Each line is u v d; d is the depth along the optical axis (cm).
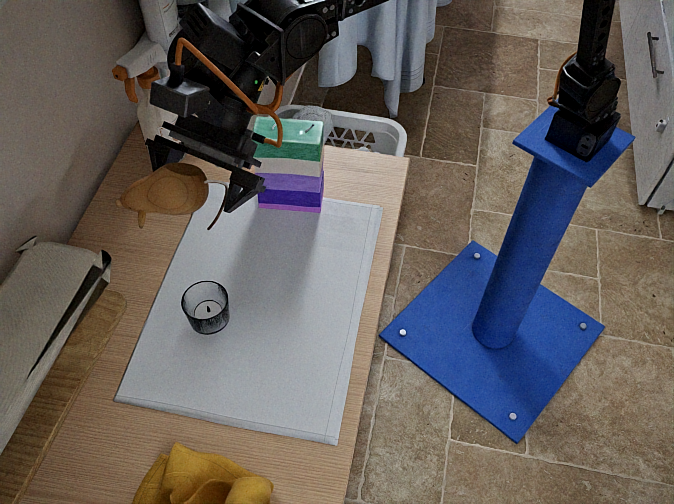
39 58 86.5
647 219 217.0
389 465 166.6
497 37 277.4
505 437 171.3
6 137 82.6
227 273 95.3
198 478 76.8
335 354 87.4
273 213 102.3
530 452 169.0
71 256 83.0
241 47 67.6
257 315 91.1
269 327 89.9
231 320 90.5
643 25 246.1
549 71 263.8
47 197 94.1
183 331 89.4
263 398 83.5
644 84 232.6
